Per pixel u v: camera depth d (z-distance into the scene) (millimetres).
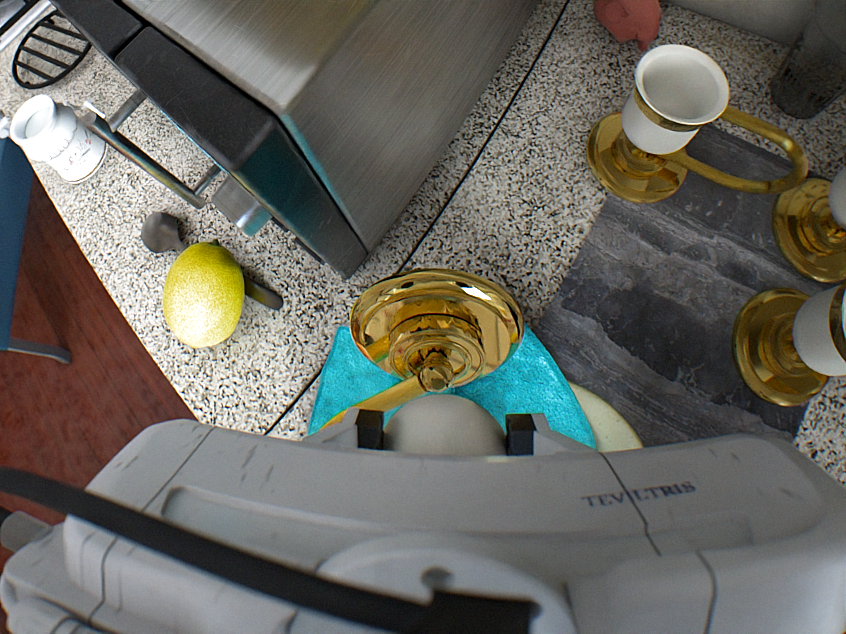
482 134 423
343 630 58
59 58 749
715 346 234
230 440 126
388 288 206
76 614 64
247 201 292
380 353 213
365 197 307
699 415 211
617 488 75
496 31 387
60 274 1457
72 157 542
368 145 274
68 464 1027
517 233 355
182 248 445
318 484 101
